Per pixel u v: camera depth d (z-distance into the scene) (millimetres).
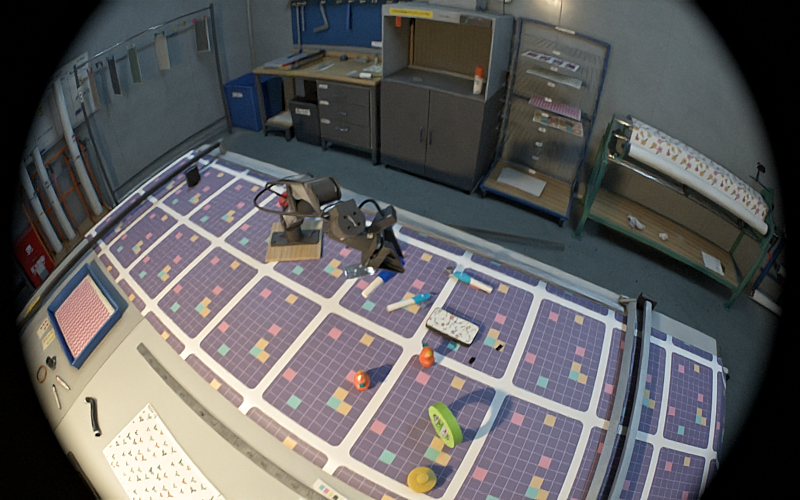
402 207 2953
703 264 2199
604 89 2394
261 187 1631
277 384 949
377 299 1183
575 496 690
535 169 3260
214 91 3760
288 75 3173
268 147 3709
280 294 1185
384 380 977
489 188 2961
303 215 768
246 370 971
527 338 1076
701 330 2012
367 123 3110
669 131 2236
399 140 3063
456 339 1057
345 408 911
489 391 951
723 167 2029
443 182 3228
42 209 1947
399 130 2995
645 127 2146
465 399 935
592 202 2490
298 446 820
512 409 906
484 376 986
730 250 2302
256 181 1669
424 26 2691
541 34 2386
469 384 969
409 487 750
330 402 921
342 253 1329
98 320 1018
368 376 958
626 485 678
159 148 3368
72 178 2351
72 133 2028
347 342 1064
